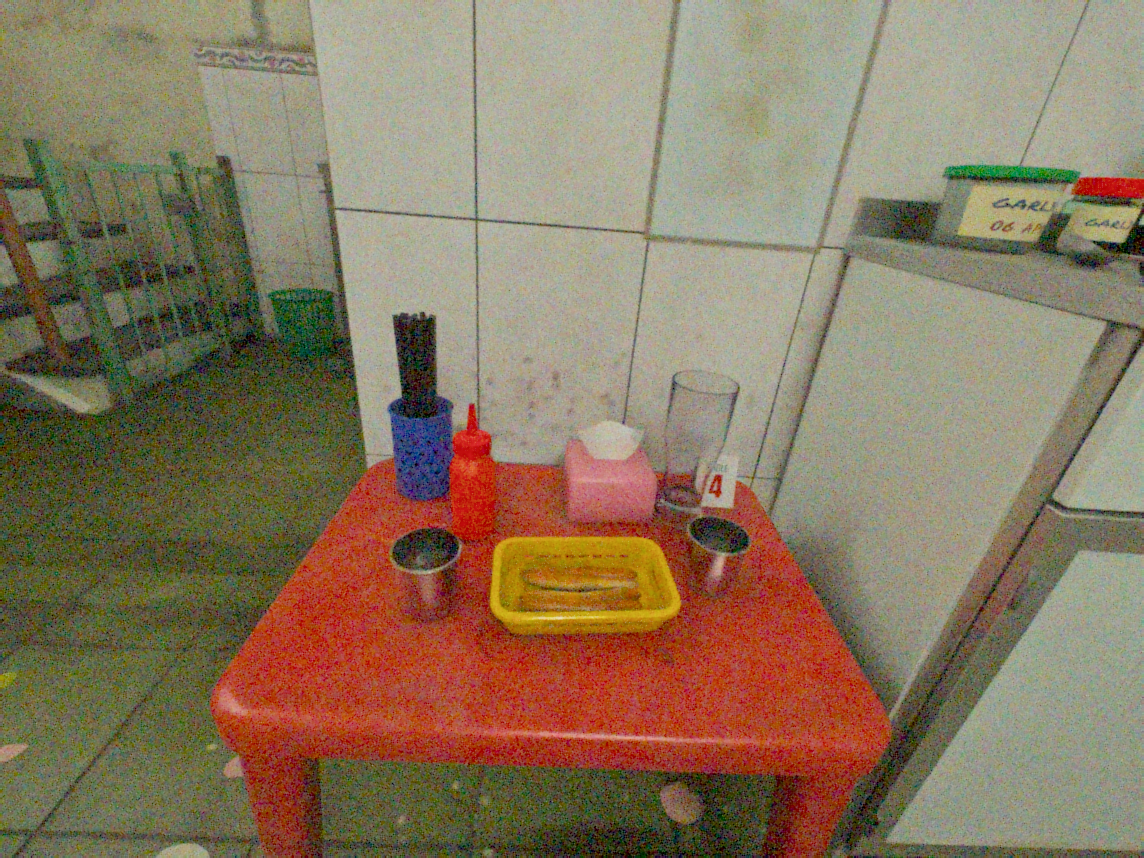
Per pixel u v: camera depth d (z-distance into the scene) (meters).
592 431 0.675
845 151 0.675
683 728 0.420
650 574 0.567
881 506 0.619
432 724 0.407
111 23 2.071
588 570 0.555
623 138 0.667
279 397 2.006
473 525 0.603
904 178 0.691
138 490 1.390
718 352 0.801
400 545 0.507
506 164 0.680
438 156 0.675
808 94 0.646
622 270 0.743
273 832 0.483
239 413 1.854
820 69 0.634
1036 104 0.653
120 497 1.357
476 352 0.798
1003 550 0.457
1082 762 0.571
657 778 0.808
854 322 0.700
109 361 1.749
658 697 0.445
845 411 0.708
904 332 0.598
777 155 0.676
